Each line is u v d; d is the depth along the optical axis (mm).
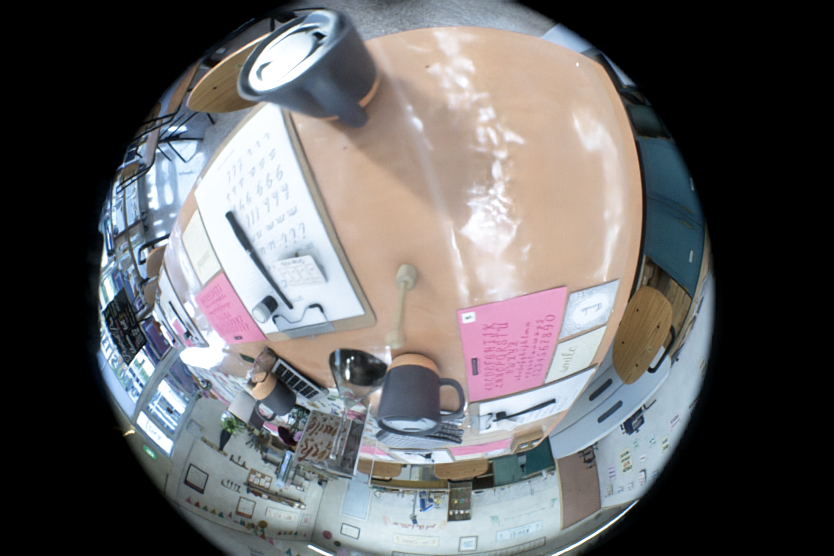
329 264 217
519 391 334
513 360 279
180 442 949
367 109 128
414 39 70
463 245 195
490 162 146
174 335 537
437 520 2554
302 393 393
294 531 1762
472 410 377
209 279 265
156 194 697
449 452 611
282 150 146
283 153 148
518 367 289
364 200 181
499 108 111
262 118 119
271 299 250
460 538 1857
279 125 128
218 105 118
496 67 80
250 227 197
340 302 245
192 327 391
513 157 138
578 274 189
